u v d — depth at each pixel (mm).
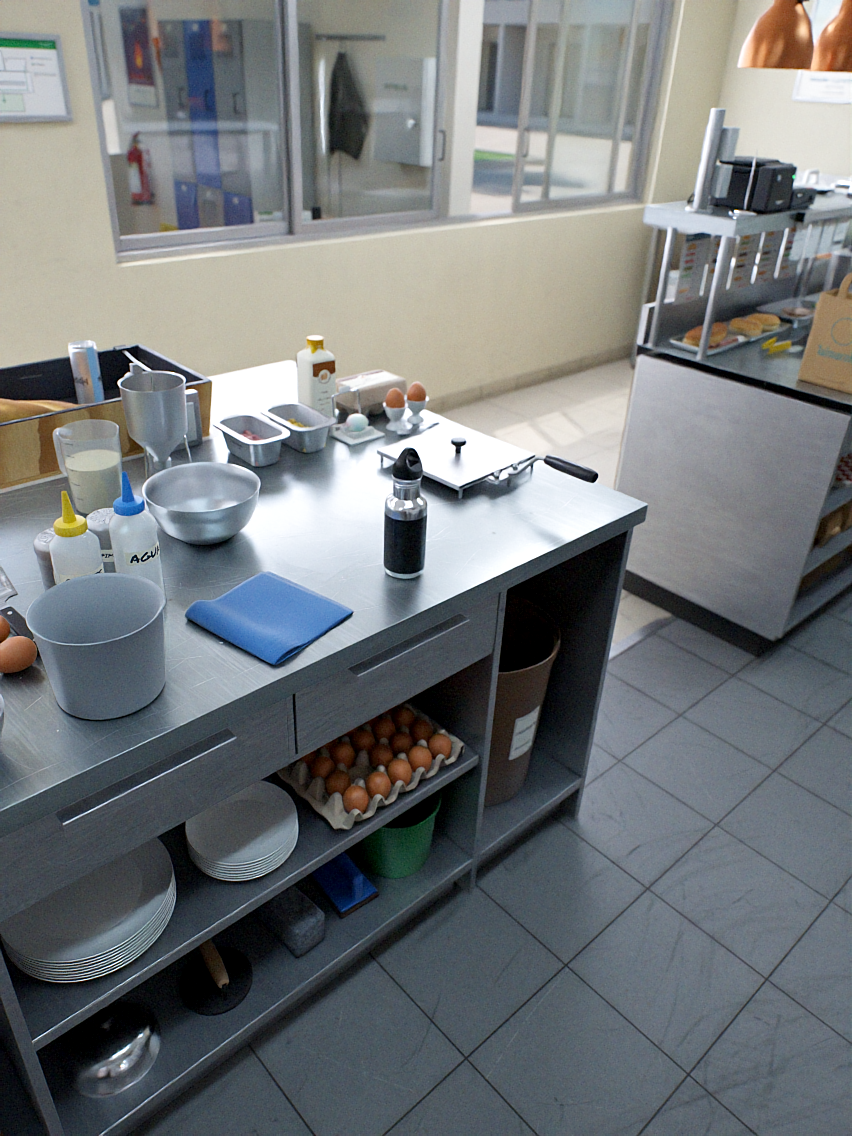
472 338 4552
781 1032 1689
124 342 3260
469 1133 1508
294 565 1428
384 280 3990
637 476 2841
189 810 1183
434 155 3983
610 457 4178
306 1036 1647
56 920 1277
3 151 2731
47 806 988
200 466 1549
